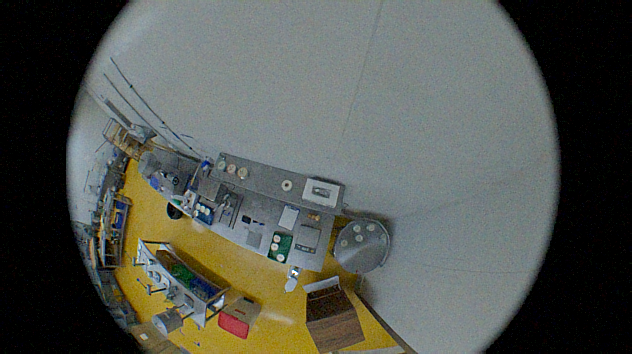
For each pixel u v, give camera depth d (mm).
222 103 481
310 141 597
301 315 1571
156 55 224
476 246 396
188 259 1748
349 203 1389
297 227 1378
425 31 134
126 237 1504
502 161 250
